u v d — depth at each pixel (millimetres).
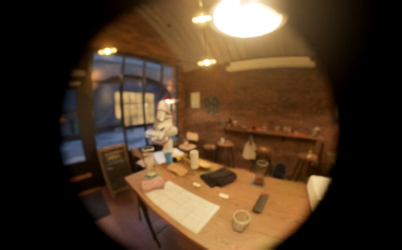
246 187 605
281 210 392
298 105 1777
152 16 1851
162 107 1269
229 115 2713
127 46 1851
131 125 2265
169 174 767
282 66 1765
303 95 1679
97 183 1695
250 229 335
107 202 1394
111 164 1591
